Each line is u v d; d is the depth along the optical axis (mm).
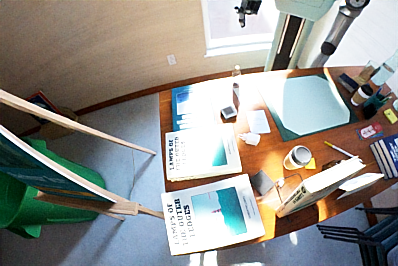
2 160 249
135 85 1578
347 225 887
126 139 1509
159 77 1549
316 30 1082
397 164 344
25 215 538
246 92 648
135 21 969
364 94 474
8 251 1015
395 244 308
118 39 1067
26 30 703
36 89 1214
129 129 1559
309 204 385
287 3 529
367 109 497
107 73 1345
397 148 367
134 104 1709
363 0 324
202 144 503
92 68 1243
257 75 689
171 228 349
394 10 391
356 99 524
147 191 1249
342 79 593
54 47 928
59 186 372
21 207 504
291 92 619
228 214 350
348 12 411
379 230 472
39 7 617
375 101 469
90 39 990
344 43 851
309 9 496
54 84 1250
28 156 218
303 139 522
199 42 1252
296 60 923
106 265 983
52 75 1152
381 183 391
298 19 680
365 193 393
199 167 471
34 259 991
